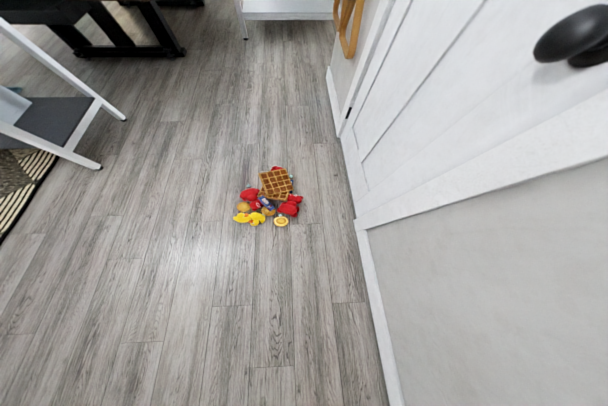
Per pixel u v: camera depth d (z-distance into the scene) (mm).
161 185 1115
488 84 333
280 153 1235
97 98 1143
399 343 647
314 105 1448
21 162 1162
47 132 993
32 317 815
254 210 1007
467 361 388
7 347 768
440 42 422
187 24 1980
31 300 843
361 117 921
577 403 236
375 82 758
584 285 226
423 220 500
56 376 731
